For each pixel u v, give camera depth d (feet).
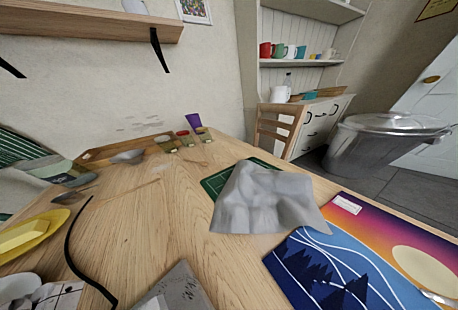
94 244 0.718
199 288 0.485
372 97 3.768
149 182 1.186
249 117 3.422
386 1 2.784
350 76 3.908
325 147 5.468
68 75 1.613
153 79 2.073
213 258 0.595
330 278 0.486
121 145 2.278
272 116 2.675
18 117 1.610
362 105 4.048
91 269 0.607
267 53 2.316
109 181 1.306
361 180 3.495
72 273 0.601
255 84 2.575
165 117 2.529
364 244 0.573
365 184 3.350
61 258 0.668
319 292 0.456
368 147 2.648
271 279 0.509
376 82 3.543
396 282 0.459
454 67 2.295
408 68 3.013
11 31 1.230
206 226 0.744
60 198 1.051
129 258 0.633
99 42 1.582
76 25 1.253
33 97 1.577
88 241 0.738
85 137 2.074
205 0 1.812
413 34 2.739
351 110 4.351
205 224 0.757
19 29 1.215
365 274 0.486
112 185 1.234
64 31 1.325
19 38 1.312
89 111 1.912
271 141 3.197
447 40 2.493
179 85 2.317
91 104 1.878
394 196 2.931
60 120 1.814
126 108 2.121
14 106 1.545
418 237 0.575
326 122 4.059
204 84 2.532
